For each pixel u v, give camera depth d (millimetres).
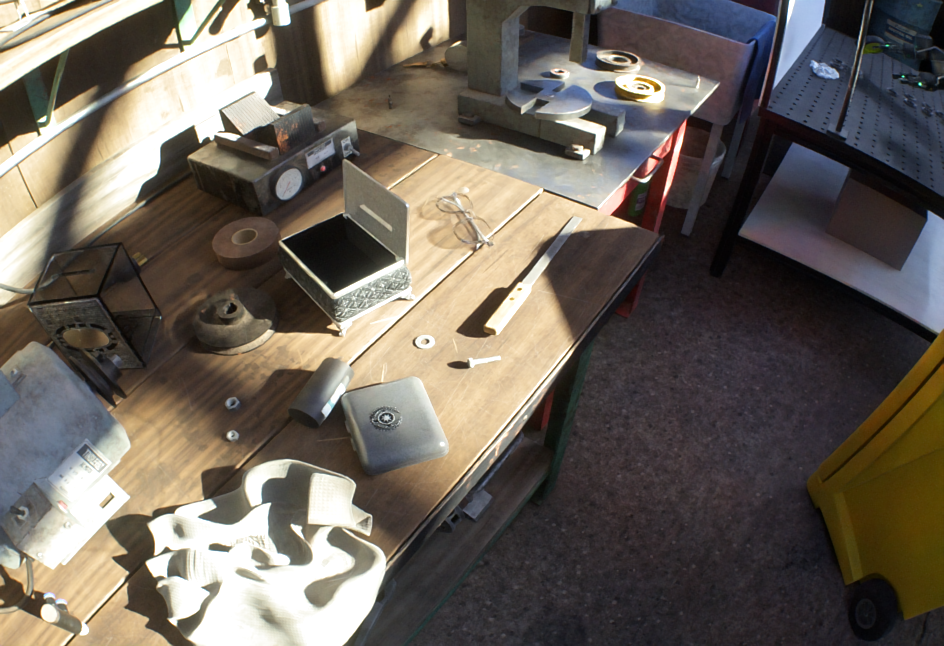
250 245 788
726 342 1829
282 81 1072
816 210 1925
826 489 1373
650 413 1666
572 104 1030
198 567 488
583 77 1248
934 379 953
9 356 696
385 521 561
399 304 746
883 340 1821
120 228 868
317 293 691
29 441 446
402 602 1125
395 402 623
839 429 1599
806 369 1751
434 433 599
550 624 1282
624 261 793
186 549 502
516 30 1000
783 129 1482
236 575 509
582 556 1396
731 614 1263
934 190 1259
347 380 646
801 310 1916
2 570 485
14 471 431
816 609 1236
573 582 1352
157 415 639
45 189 766
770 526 1416
